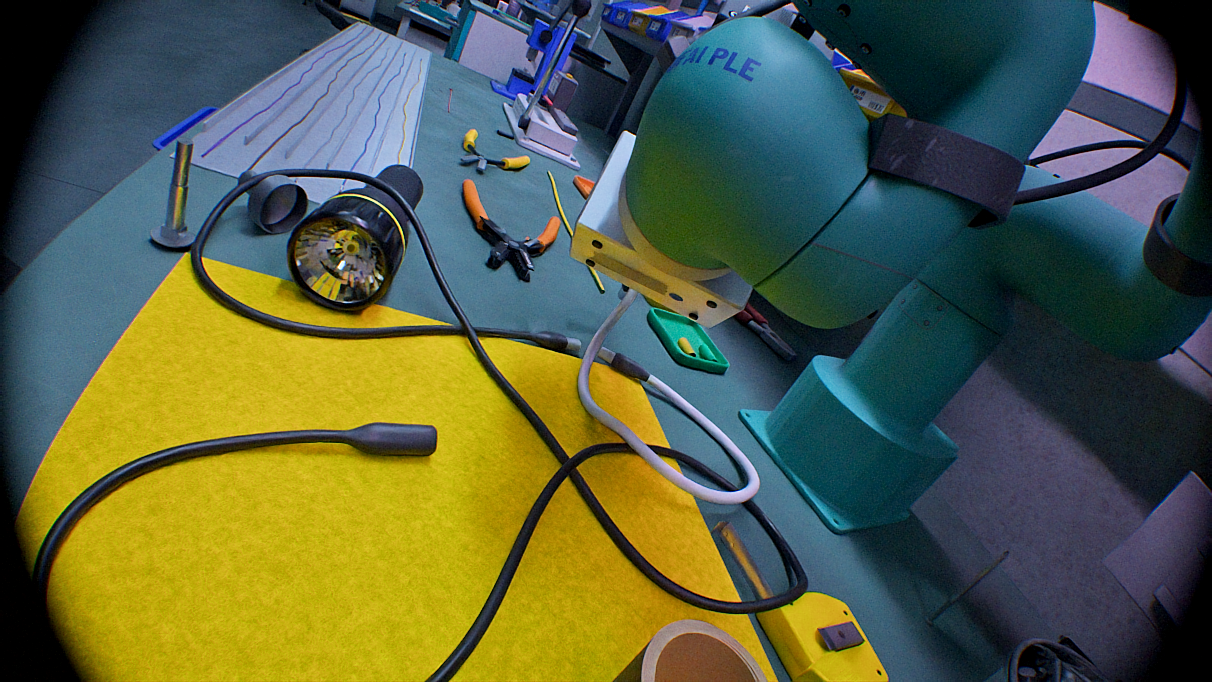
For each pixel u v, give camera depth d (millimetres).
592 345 396
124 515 170
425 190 558
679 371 491
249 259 327
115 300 246
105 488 169
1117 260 285
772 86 171
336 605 187
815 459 410
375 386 288
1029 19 155
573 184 879
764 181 178
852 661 263
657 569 277
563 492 291
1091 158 500
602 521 282
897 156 175
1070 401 478
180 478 193
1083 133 510
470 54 1439
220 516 190
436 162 648
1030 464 497
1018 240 332
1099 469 441
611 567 264
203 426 216
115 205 301
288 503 210
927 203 176
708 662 197
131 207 307
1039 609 454
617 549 276
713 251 219
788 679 260
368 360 302
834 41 205
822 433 406
